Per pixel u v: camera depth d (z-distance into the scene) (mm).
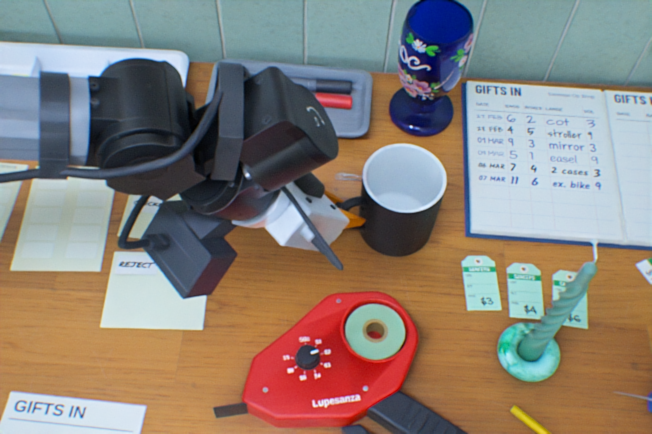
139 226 805
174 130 456
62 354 730
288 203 580
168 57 892
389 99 907
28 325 745
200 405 708
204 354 734
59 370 722
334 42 908
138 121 448
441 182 740
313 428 699
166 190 489
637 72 926
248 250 795
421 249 801
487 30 879
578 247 807
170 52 890
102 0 870
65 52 891
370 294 735
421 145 872
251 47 923
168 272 581
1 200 817
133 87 461
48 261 780
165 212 581
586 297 775
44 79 442
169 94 470
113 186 474
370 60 932
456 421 706
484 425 705
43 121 433
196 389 715
